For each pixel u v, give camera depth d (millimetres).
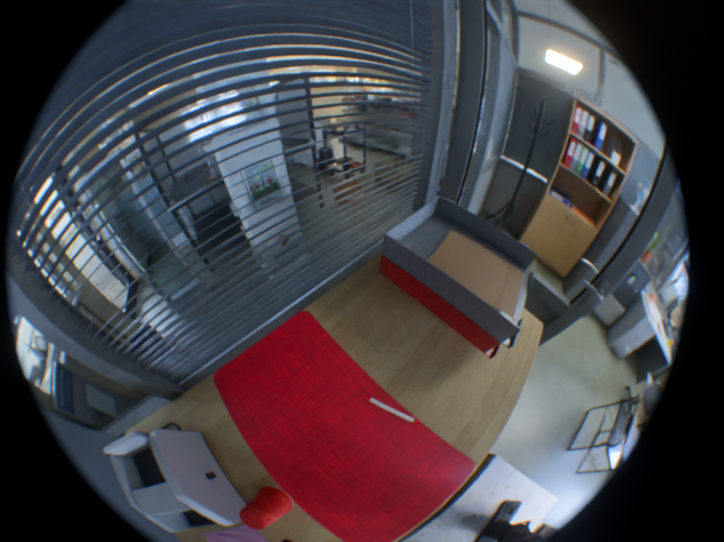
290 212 730
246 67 147
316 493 189
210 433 256
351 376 373
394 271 431
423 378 357
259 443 261
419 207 738
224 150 428
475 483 170
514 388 289
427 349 402
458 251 411
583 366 702
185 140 1605
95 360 110
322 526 124
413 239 461
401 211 640
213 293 320
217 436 255
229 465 209
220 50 110
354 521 136
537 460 376
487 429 243
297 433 286
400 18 182
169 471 87
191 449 177
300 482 206
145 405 270
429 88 409
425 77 390
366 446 266
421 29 220
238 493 160
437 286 345
